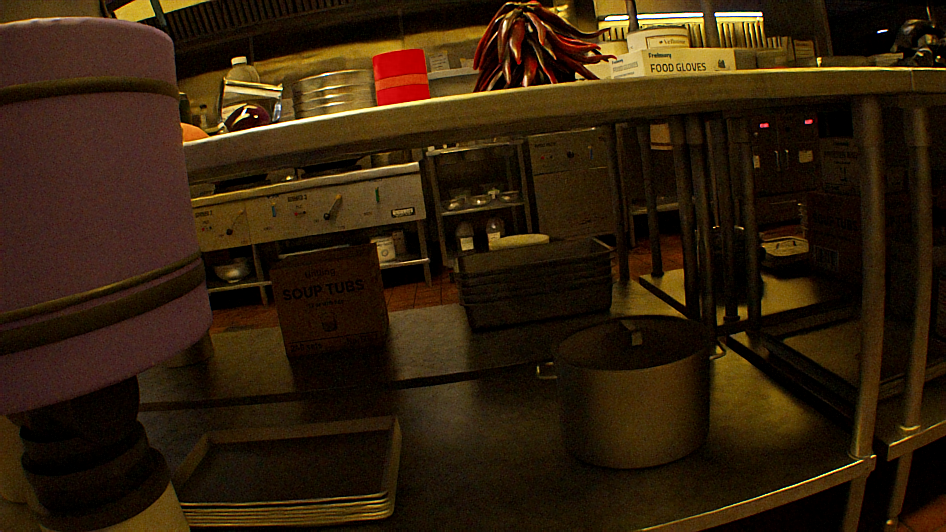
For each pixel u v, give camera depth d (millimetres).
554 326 1955
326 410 1479
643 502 924
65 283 329
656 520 866
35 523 888
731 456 1008
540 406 1370
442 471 1124
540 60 900
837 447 941
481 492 1032
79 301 336
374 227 4751
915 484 1072
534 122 1088
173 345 413
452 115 704
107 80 357
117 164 370
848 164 1869
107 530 406
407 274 4422
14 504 948
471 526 927
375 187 3706
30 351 308
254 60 4476
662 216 4931
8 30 286
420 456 1195
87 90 341
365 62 4562
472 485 1060
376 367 1771
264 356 1983
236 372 1835
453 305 2387
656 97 721
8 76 290
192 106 4477
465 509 981
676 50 1122
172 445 1300
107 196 361
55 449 399
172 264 423
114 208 366
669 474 994
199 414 1496
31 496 413
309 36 4490
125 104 377
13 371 300
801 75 732
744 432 1083
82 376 335
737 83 727
